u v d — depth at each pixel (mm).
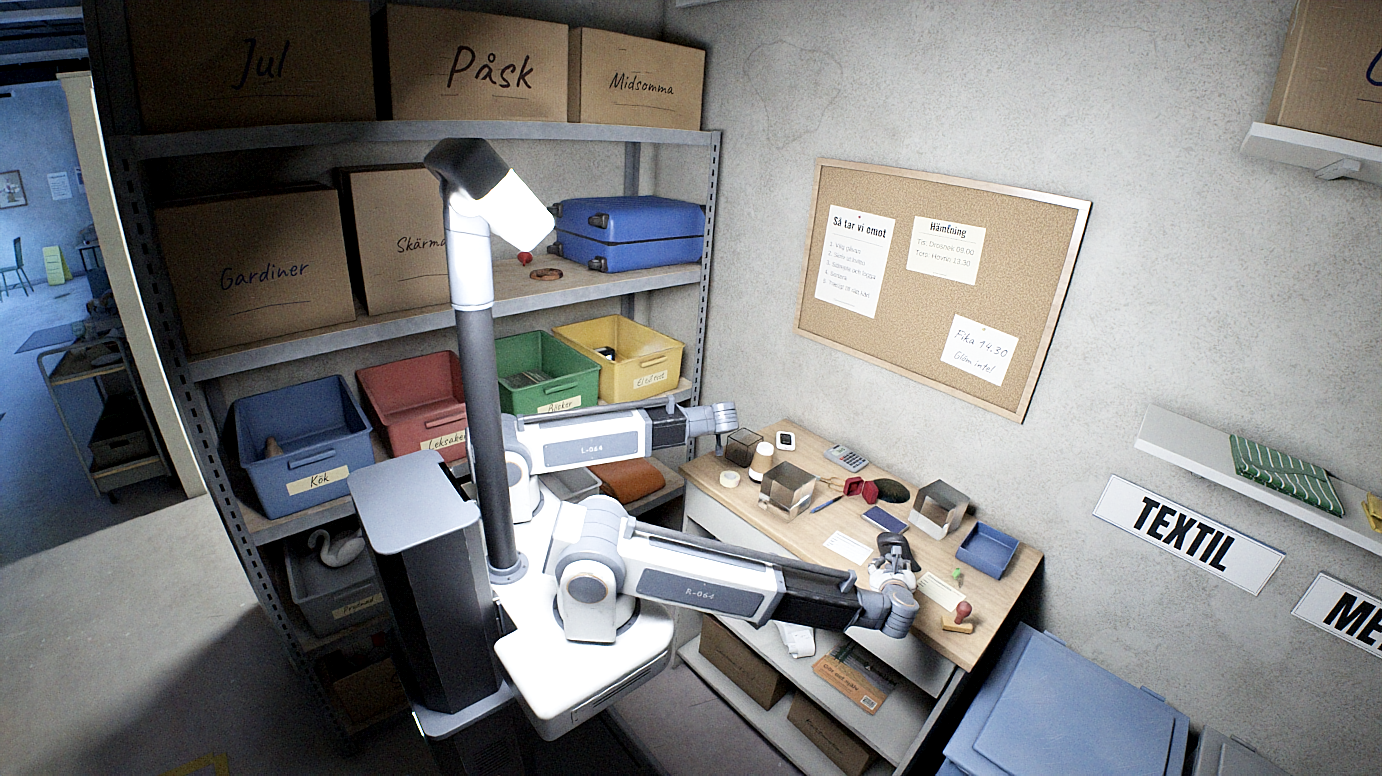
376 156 1373
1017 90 1039
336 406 1518
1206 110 780
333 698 1589
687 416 1130
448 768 872
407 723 1646
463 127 1107
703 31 1662
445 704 813
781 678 1634
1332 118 494
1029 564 1208
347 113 960
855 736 1447
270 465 1096
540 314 1940
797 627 1540
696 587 793
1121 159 923
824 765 1518
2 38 3526
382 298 1189
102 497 2421
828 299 1575
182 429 2410
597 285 1518
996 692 1026
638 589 796
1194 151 817
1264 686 870
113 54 868
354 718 1505
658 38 1803
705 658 1883
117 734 1365
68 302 5546
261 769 1400
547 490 1151
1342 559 736
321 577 1533
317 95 911
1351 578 725
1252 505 863
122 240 1953
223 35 762
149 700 1507
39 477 2472
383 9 944
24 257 6100
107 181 1829
